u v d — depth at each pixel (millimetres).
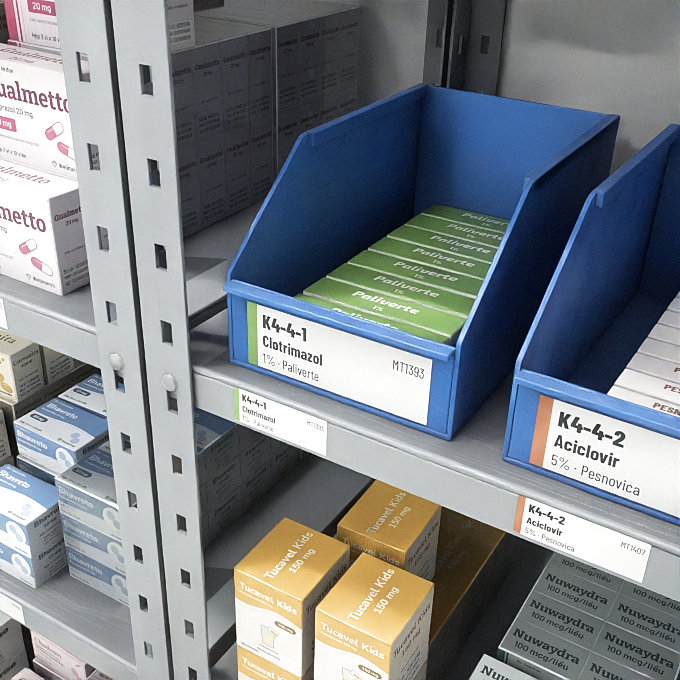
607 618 678
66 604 797
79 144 509
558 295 460
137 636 705
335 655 608
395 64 892
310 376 515
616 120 594
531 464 459
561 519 442
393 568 633
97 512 758
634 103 786
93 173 513
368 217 647
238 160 748
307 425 510
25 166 641
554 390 424
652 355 511
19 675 1011
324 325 494
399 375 480
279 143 793
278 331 514
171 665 702
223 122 718
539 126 629
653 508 430
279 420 521
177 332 531
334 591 612
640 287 639
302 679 643
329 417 500
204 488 831
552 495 445
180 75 659
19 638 1069
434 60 854
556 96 820
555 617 677
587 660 643
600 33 777
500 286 480
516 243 483
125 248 525
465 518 797
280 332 513
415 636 616
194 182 707
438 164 683
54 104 598
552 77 815
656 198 602
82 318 592
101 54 472
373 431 488
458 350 453
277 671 653
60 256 607
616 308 594
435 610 701
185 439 570
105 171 507
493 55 822
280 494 936
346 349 492
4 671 1063
